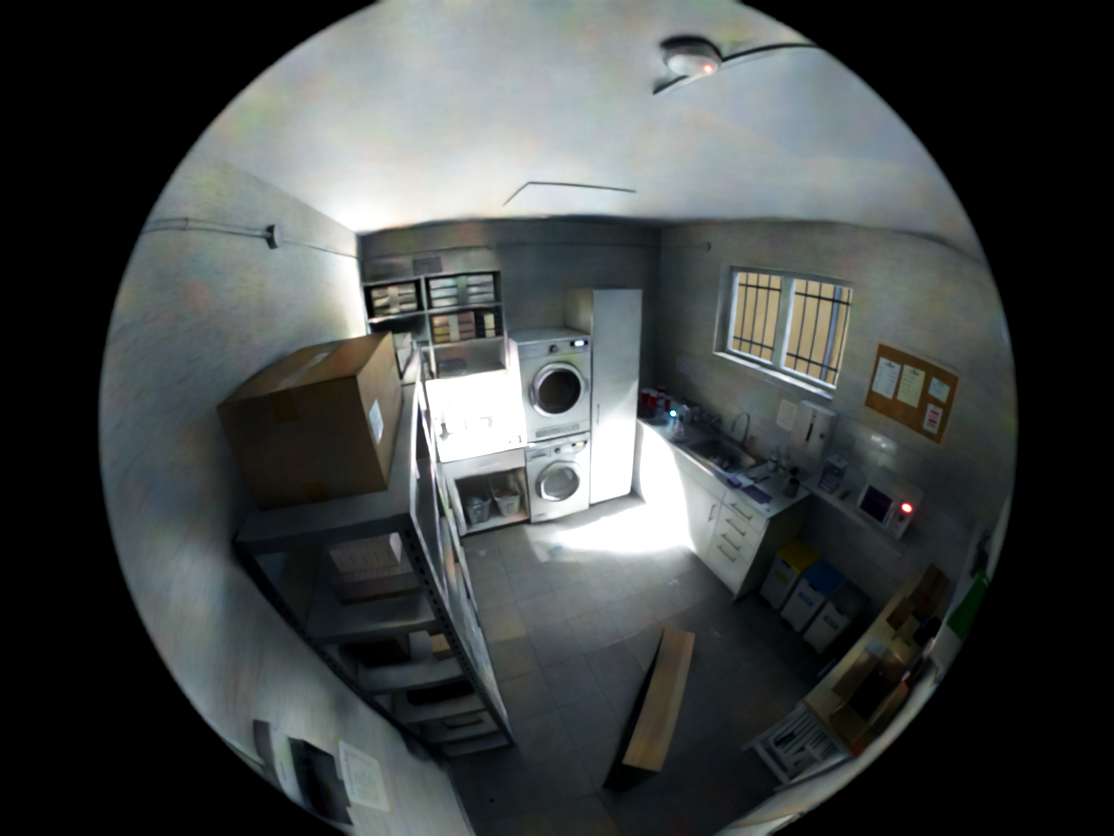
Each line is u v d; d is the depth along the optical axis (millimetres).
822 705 796
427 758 1038
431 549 972
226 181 415
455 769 1235
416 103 518
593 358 2708
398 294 2277
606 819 955
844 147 486
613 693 1713
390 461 753
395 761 748
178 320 360
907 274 1109
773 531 1964
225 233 489
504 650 2017
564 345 2575
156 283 259
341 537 573
